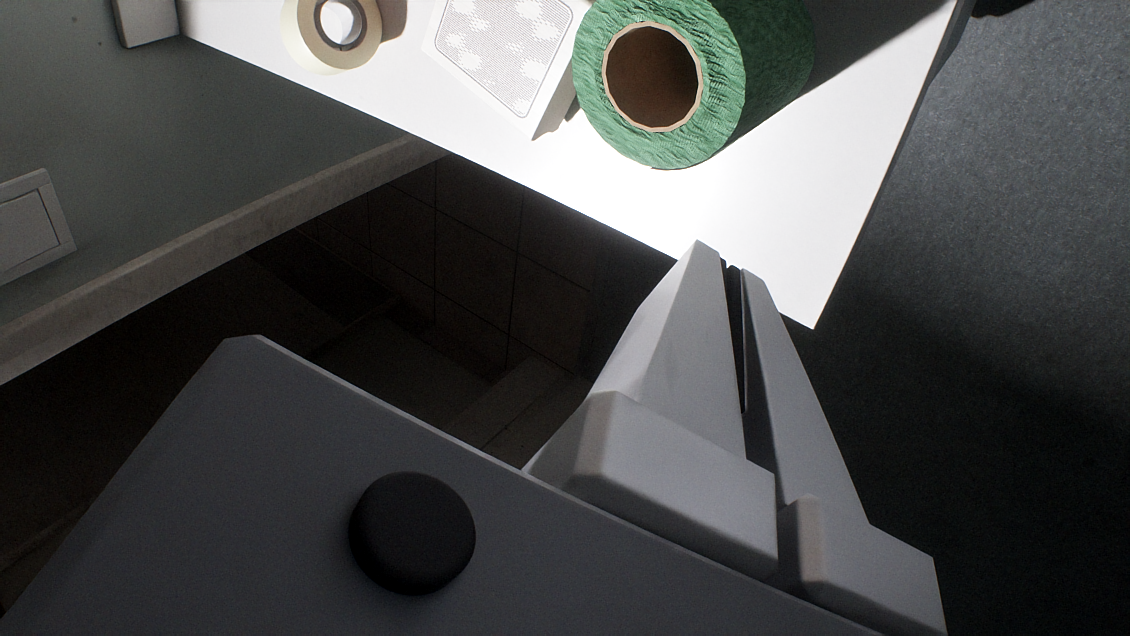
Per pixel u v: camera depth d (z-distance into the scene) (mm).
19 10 391
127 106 495
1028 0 791
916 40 200
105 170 506
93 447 1540
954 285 1074
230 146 606
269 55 428
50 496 1412
